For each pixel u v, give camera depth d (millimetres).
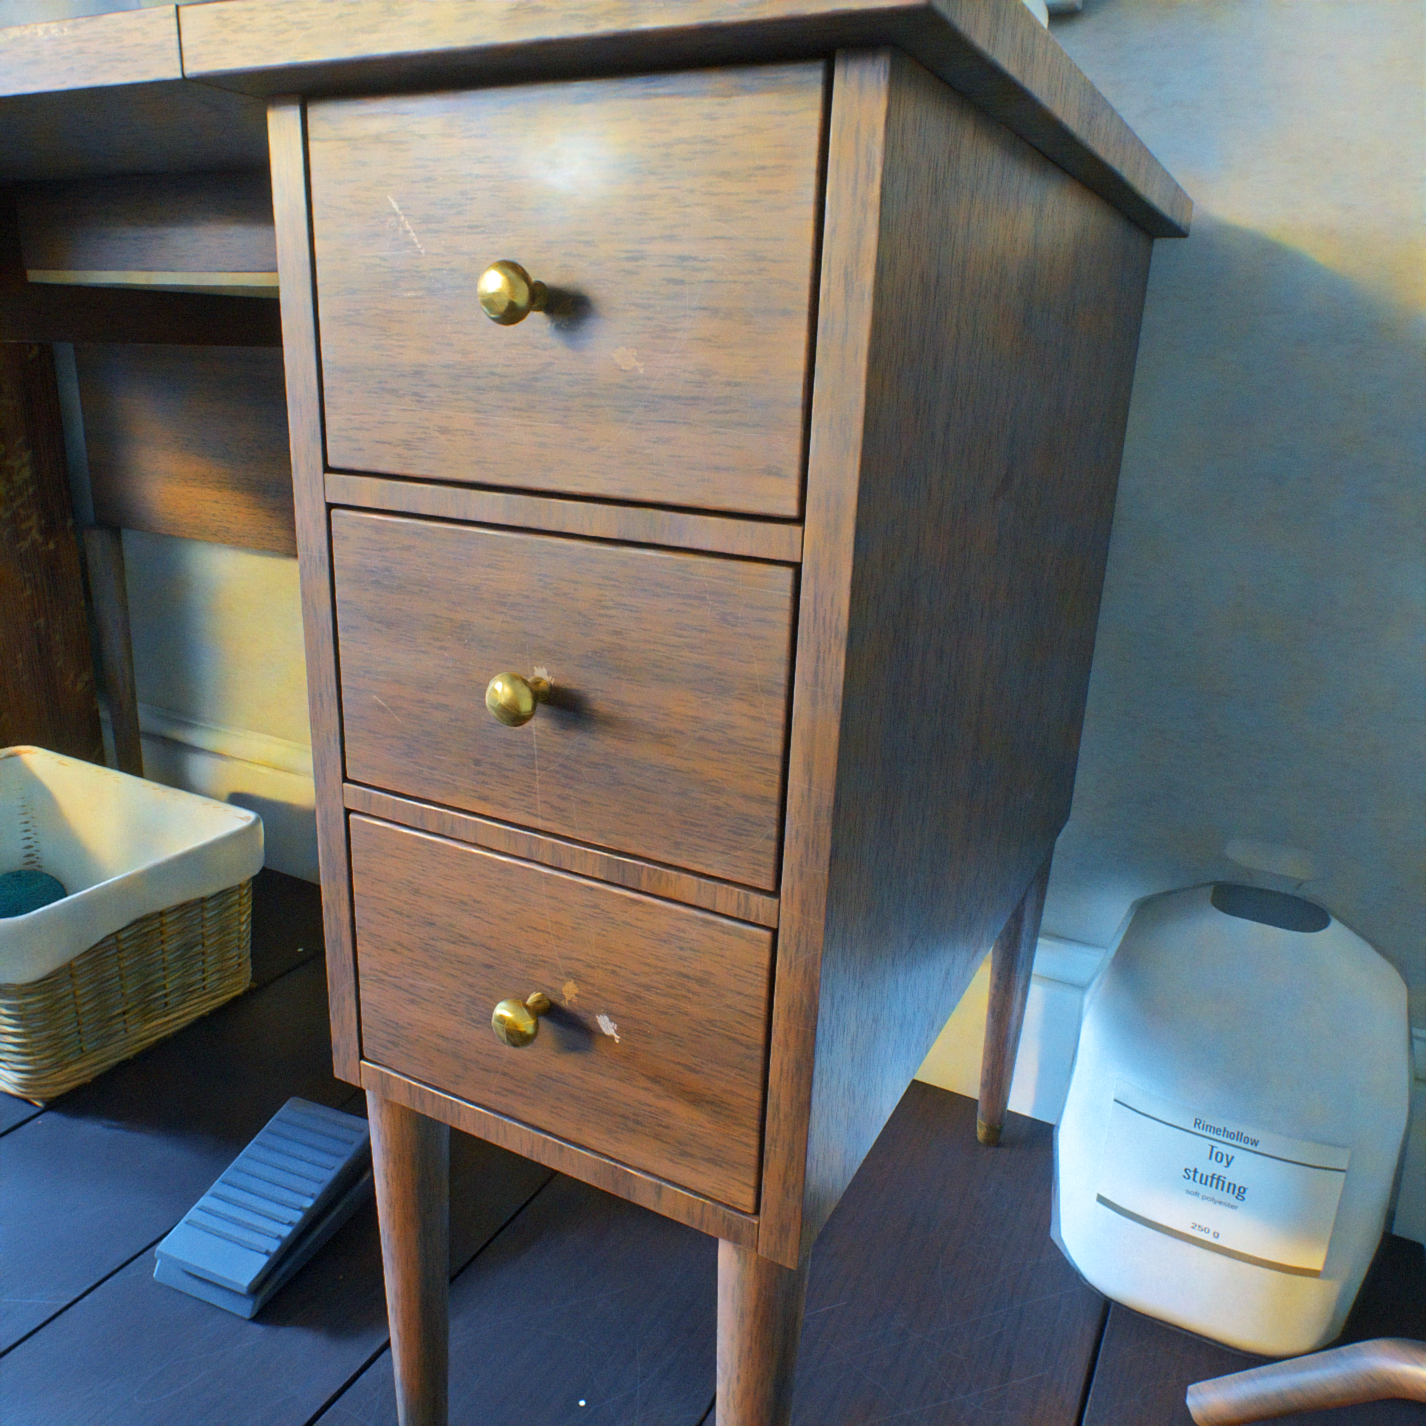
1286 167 786
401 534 460
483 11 352
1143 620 904
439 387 433
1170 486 870
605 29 335
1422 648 820
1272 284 807
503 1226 889
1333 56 758
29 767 1301
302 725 1389
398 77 398
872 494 378
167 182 681
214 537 1289
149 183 688
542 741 452
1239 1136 734
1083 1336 807
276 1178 862
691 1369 768
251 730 1435
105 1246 851
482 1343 781
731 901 429
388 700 486
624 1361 772
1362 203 771
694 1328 800
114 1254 844
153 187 687
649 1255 863
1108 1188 794
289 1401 734
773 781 408
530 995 491
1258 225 802
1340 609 838
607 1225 890
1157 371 855
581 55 357
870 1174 958
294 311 456
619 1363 770
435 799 488
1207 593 877
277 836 1433
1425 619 814
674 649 413
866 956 469
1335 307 793
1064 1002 996
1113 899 972
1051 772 805
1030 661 666
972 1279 853
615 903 456
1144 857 951
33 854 1323
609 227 383
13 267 785
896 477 397
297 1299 811
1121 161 545
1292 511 836
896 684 439
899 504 405
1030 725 702
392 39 369
